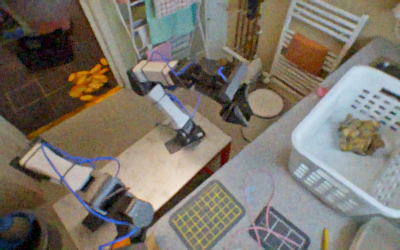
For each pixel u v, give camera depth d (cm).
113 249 50.0
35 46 285.0
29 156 56.3
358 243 70.7
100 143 203.8
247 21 208.5
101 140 205.6
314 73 177.9
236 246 76.4
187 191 177.7
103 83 243.4
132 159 105.3
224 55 268.3
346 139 95.5
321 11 148.8
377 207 60.4
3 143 167.1
